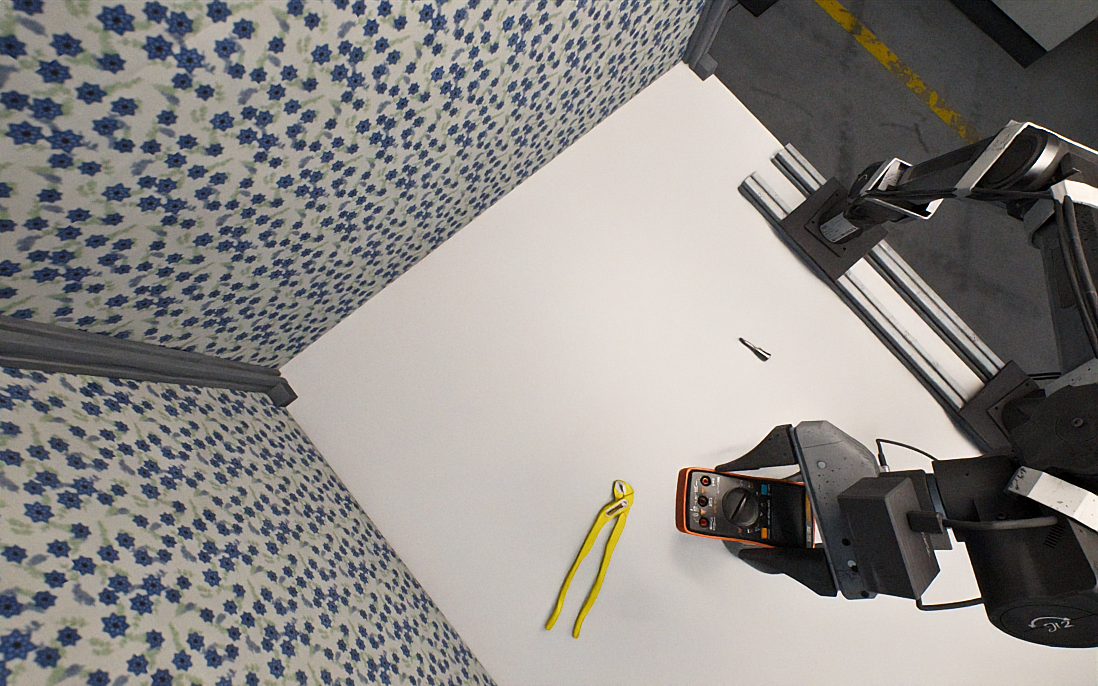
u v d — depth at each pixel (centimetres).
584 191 84.7
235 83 35.4
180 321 52.4
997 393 77.6
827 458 38.5
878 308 80.0
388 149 53.0
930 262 174.6
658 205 84.8
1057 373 79.4
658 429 78.6
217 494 48.8
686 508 44.5
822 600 75.2
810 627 74.5
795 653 73.9
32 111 28.4
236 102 36.6
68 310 41.3
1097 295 31.6
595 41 64.1
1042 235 37.6
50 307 39.9
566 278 82.1
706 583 75.1
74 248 37.1
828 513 38.7
